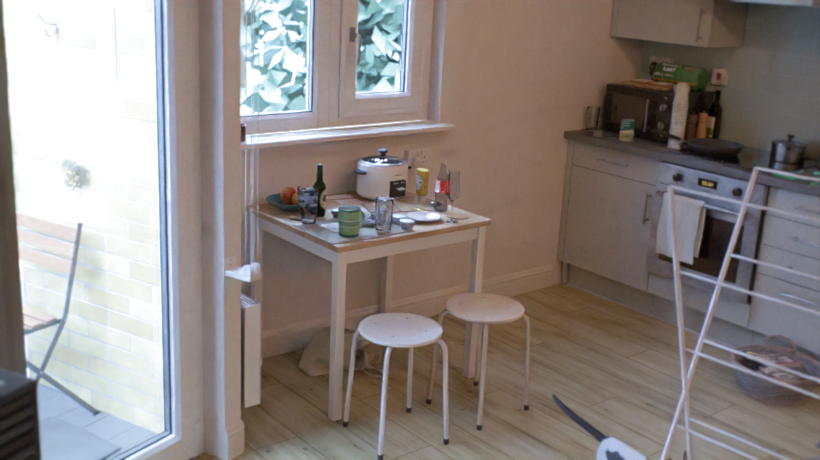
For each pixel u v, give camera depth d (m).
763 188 4.385
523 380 4.255
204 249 3.288
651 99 5.063
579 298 5.344
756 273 4.520
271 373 4.197
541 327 4.888
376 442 3.646
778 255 4.418
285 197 4.034
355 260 3.664
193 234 3.217
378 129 4.426
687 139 5.027
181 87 3.041
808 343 4.361
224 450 3.451
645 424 3.901
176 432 3.348
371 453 3.564
